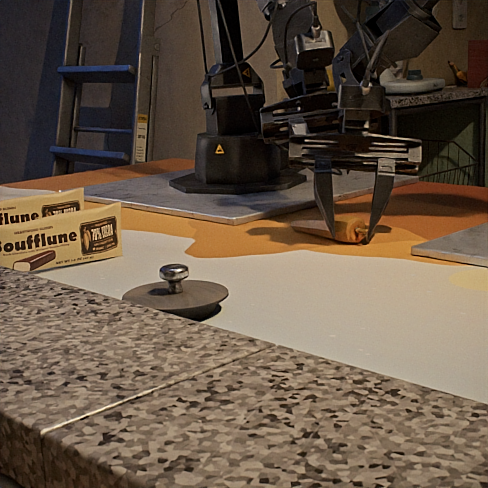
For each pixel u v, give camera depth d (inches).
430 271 34.27
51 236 36.32
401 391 13.85
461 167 90.20
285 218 45.86
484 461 11.47
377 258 36.66
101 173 65.73
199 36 96.04
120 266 37.20
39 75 120.03
